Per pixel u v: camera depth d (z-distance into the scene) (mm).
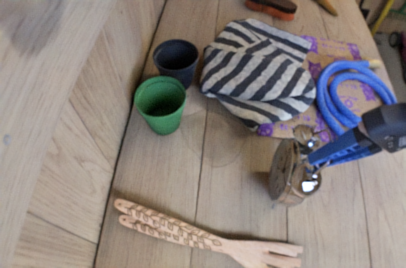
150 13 609
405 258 403
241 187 468
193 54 539
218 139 514
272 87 516
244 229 430
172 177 472
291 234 427
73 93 306
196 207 467
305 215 444
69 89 243
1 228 157
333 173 486
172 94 508
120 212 436
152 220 404
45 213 261
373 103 572
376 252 410
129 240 413
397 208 451
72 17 228
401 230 429
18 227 176
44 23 187
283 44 647
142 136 512
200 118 537
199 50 636
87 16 257
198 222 434
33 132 192
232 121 536
